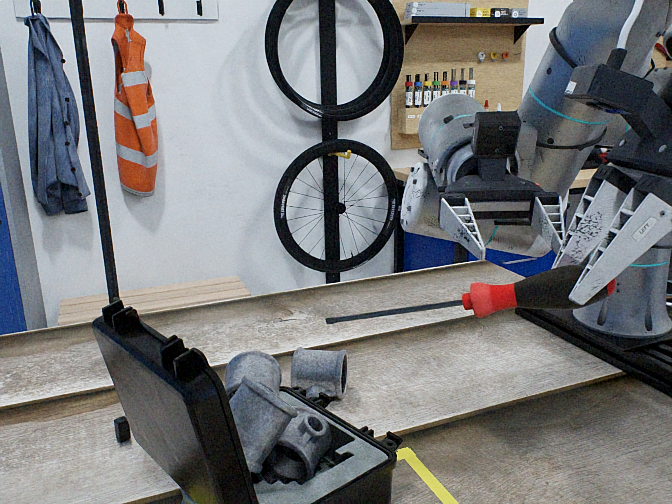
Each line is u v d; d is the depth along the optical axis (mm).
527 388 940
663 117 426
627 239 421
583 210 491
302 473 709
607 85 411
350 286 1404
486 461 768
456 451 789
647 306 1000
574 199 3685
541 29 3290
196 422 484
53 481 747
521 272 2846
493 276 1451
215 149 2814
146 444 647
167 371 506
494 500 698
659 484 719
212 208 2881
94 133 1104
